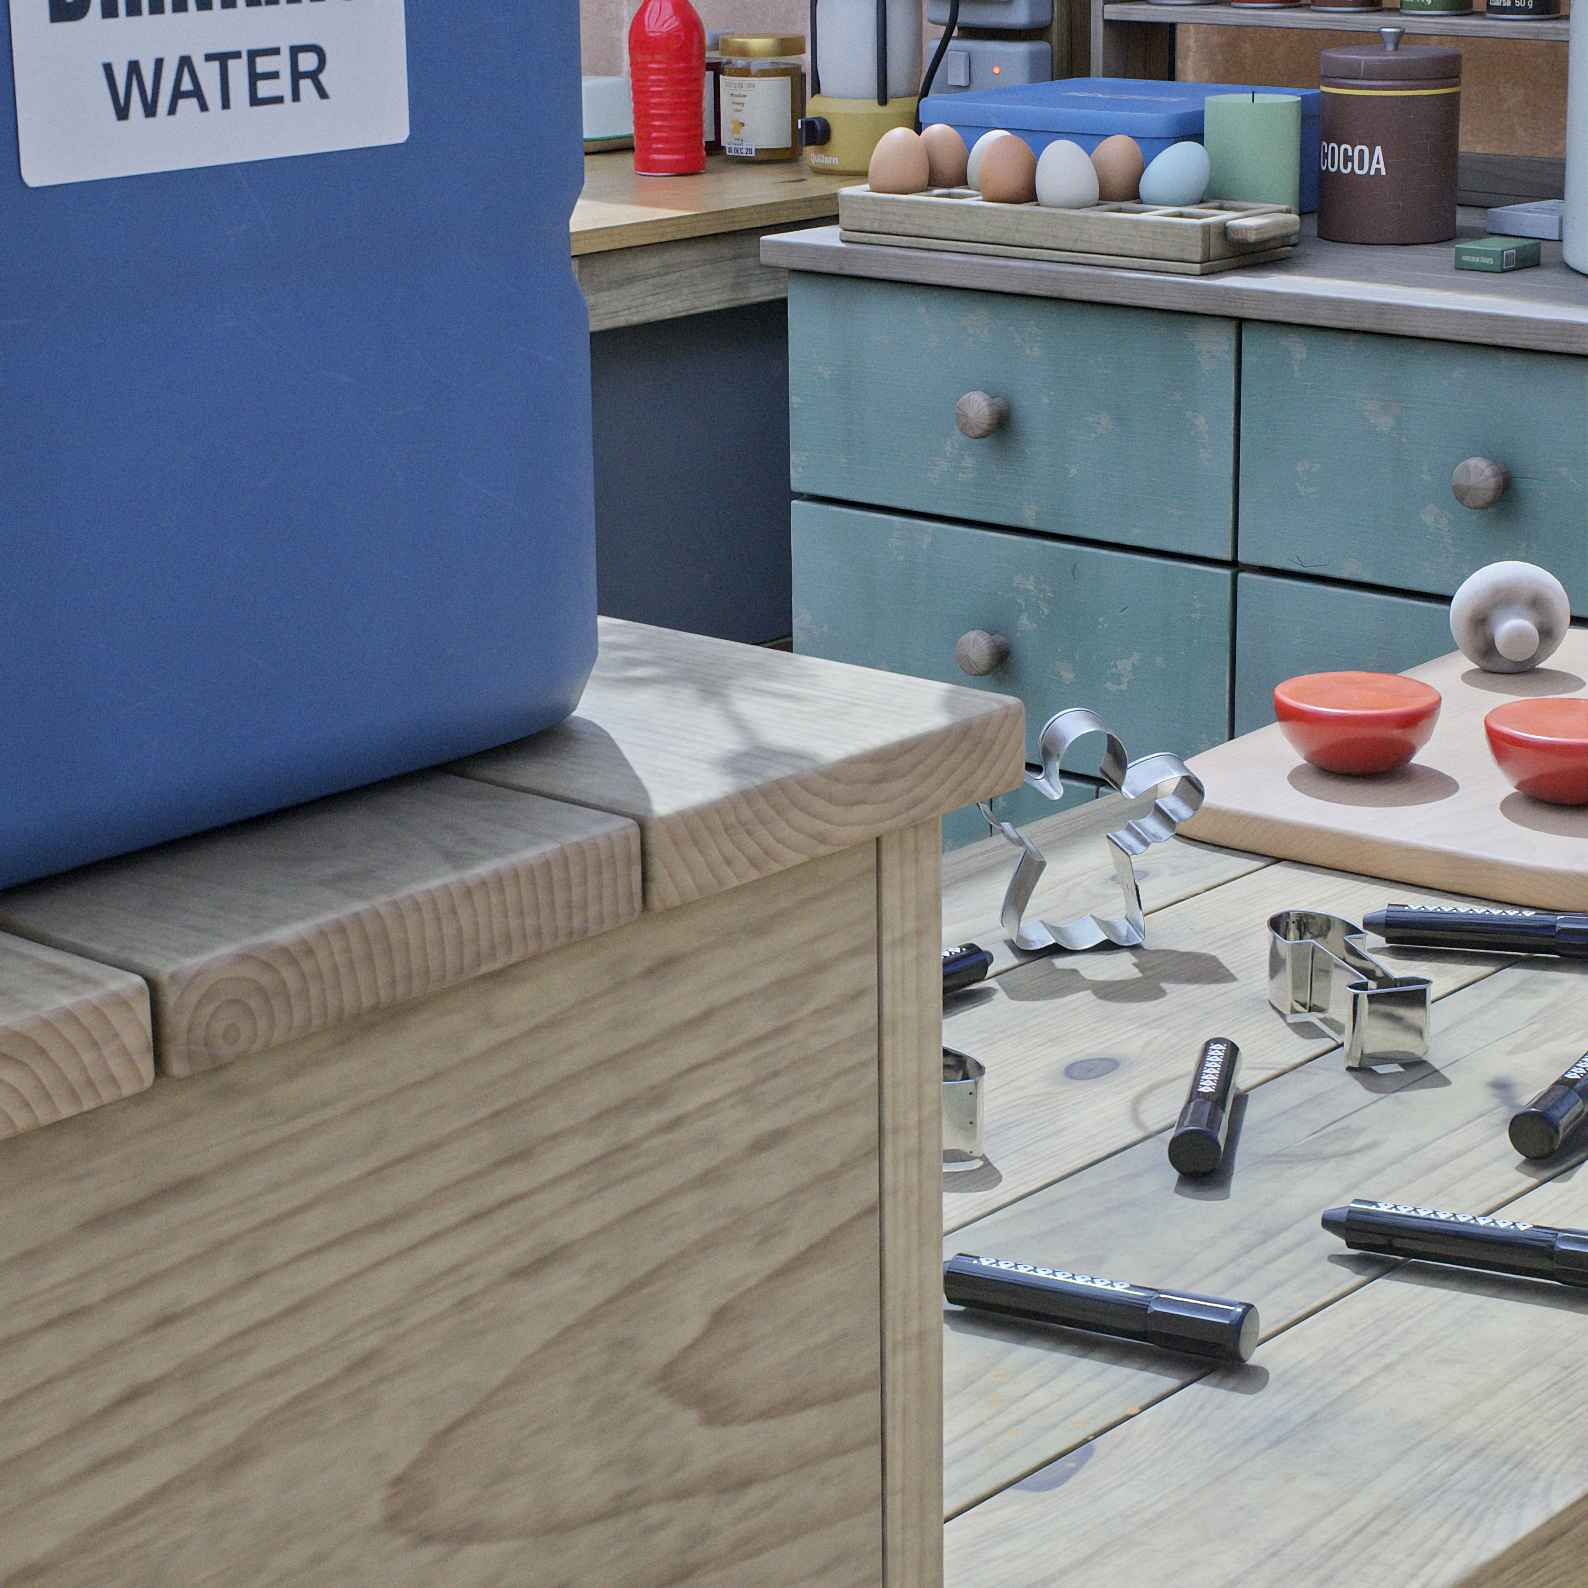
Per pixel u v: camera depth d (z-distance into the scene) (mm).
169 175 542
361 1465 581
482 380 597
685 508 2919
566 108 603
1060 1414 912
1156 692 2520
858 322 2626
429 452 591
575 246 2703
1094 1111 1114
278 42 552
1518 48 2799
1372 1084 1133
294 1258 562
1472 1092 1125
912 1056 671
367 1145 570
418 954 557
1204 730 2499
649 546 2895
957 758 649
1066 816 1421
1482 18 2663
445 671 602
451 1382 593
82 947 533
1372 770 1394
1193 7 2810
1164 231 2434
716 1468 649
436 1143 581
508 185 594
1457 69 2550
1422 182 2551
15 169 521
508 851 572
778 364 2972
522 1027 591
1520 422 2283
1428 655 2366
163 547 553
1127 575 2514
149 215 540
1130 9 2839
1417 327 2301
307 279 568
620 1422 627
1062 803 2598
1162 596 2498
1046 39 2907
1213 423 2439
